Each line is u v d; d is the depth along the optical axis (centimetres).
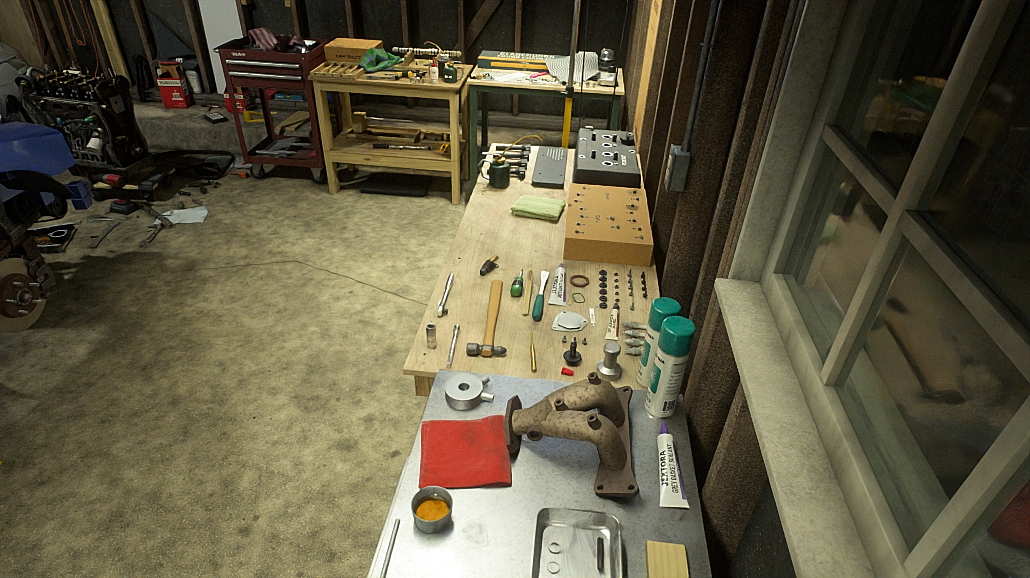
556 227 206.4
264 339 275.1
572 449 119.4
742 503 112.3
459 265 184.4
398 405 244.5
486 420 123.0
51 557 186.4
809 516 69.3
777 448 77.4
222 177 413.2
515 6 423.1
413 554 99.9
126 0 450.2
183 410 238.0
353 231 359.0
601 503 109.4
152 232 349.5
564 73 359.8
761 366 90.4
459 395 126.3
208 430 230.2
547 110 462.3
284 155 410.8
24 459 216.0
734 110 151.2
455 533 103.3
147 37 457.2
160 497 205.3
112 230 349.7
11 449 219.4
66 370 253.9
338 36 448.2
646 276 183.2
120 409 237.2
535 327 160.6
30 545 189.3
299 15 438.0
